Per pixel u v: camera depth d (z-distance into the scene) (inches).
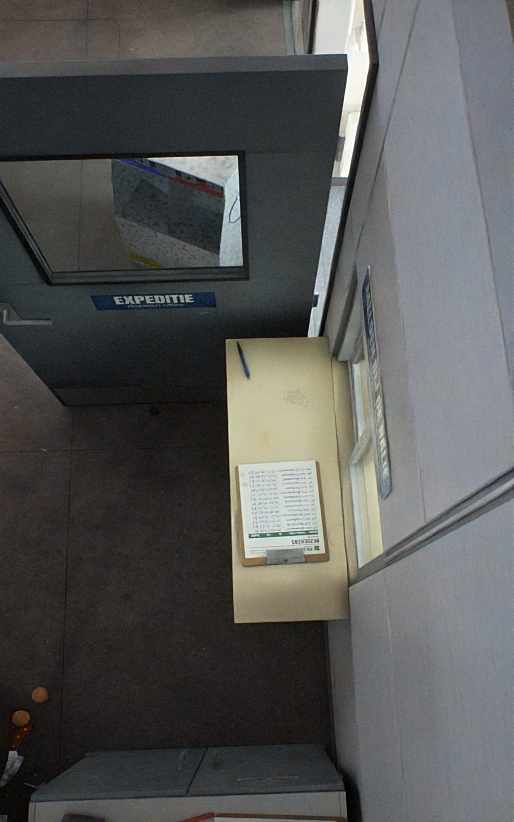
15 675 118.63
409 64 44.70
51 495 127.71
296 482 89.41
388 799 63.78
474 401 34.47
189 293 90.51
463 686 38.40
